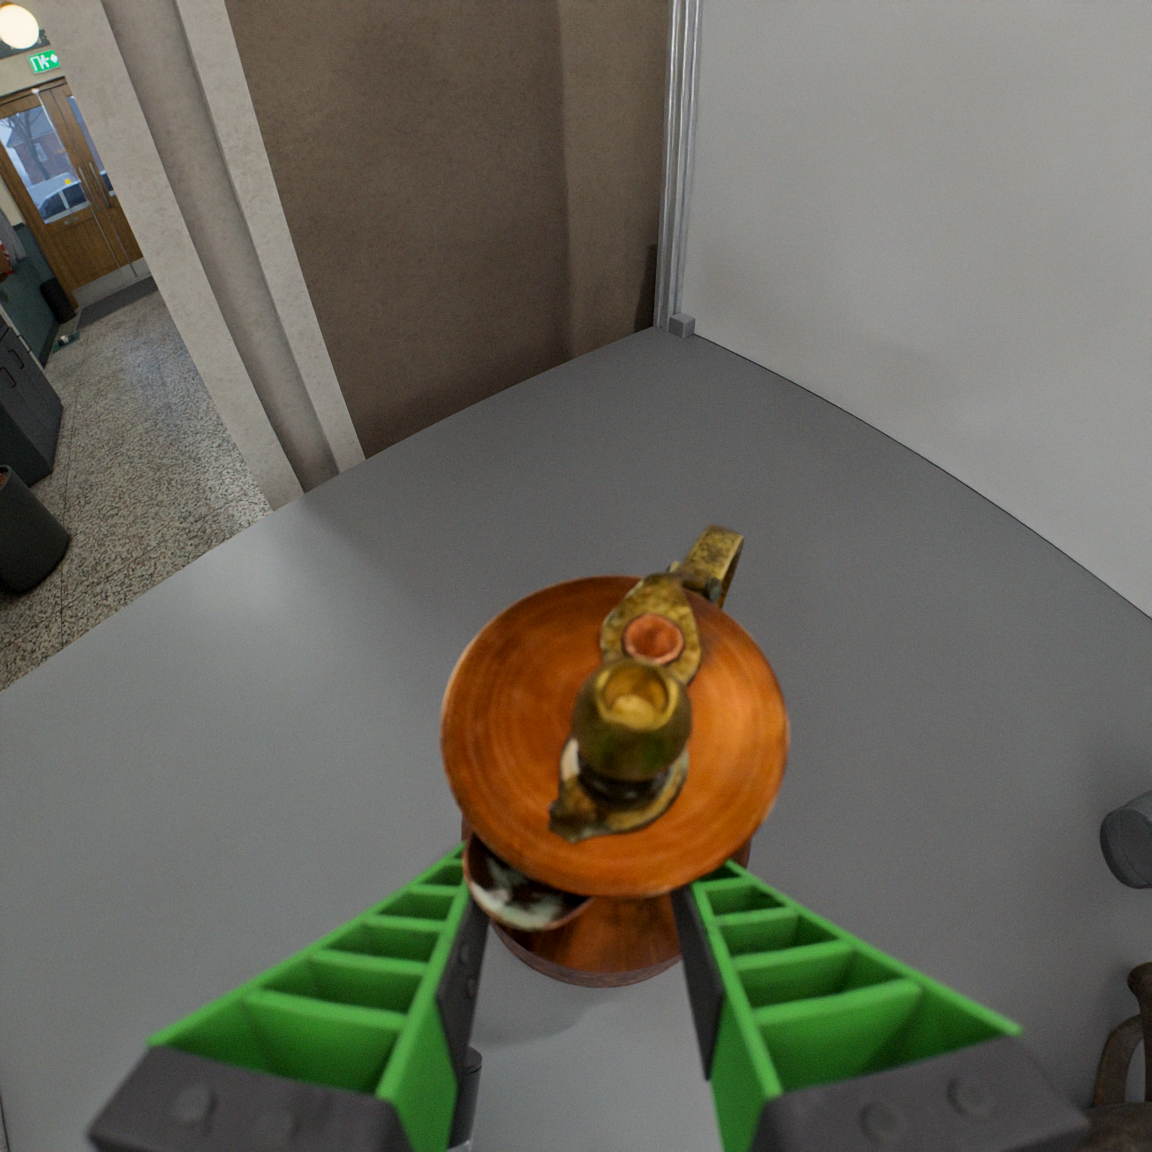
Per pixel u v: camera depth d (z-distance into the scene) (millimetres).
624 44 521
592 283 775
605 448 564
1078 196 283
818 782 331
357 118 420
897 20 300
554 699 108
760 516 493
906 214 411
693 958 77
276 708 379
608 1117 207
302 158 414
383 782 343
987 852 281
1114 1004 200
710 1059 61
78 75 248
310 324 540
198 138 357
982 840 287
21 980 224
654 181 710
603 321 844
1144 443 334
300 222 458
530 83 498
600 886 85
